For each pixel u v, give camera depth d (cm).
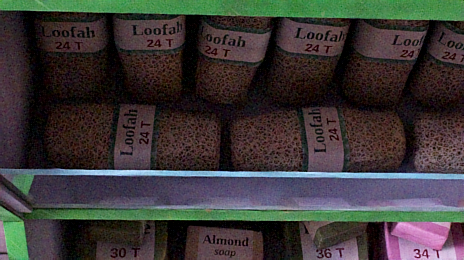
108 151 63.6
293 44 66.0
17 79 62.8
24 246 67.5
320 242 82.9
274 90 69.9
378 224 93.9
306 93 69.8
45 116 69.8
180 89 69.5
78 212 65.2
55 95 69.0
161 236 84.4
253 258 87.4
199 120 65.5
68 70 67.0
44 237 75.5
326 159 64.7
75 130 64.4
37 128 69.0
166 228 85.1
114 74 72.8
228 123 70.5
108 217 66.1
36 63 70.4
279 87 69.3
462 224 95.7
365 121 66.4
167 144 64.1
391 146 65.5
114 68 73.2
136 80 68.1
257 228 93.7
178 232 96.0
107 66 69.4
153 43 65.3
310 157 64.5
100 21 64.5
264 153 64.5
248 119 66.1
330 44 66.2
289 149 64.5
